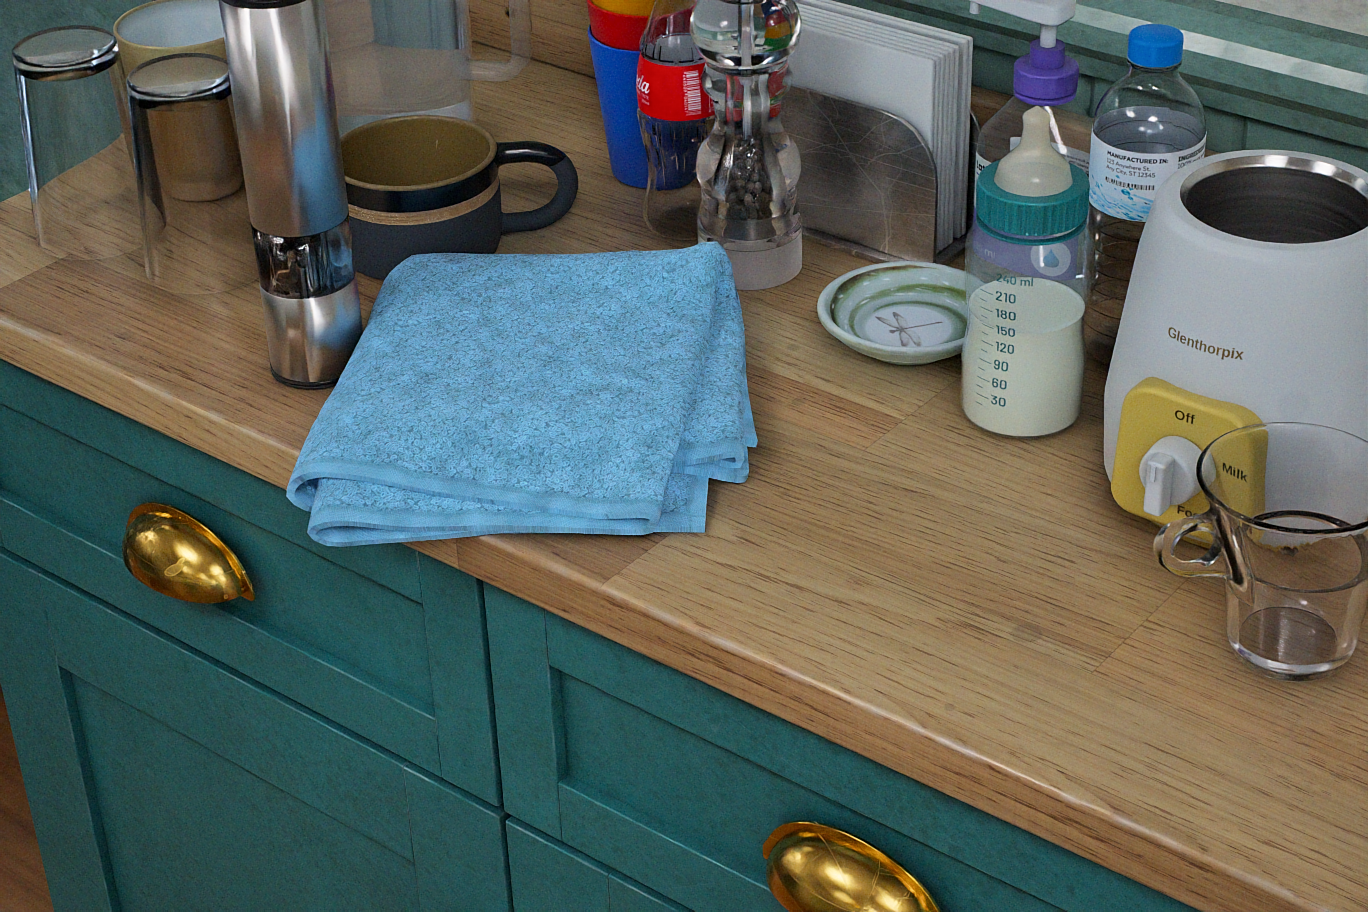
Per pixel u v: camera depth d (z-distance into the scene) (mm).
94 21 1930
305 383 1254
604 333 1232
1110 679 1033
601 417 1165
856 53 1311
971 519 1138
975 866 1043
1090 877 1001
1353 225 1089
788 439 1202
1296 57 1256
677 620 1079
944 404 1225
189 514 1319
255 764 1400
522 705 1203
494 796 1256
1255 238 1123
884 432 1205
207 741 1424
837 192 1358
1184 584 1089
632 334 1230
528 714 1203
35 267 1380
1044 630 1063
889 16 1334
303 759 1363
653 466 1141
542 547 1129
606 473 1144
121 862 1587
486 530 1136
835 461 1184
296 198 1196
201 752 1451
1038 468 1173
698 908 1187
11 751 2435
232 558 1309
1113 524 1131
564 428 1160
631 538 1133
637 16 1370
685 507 1142
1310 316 1033
